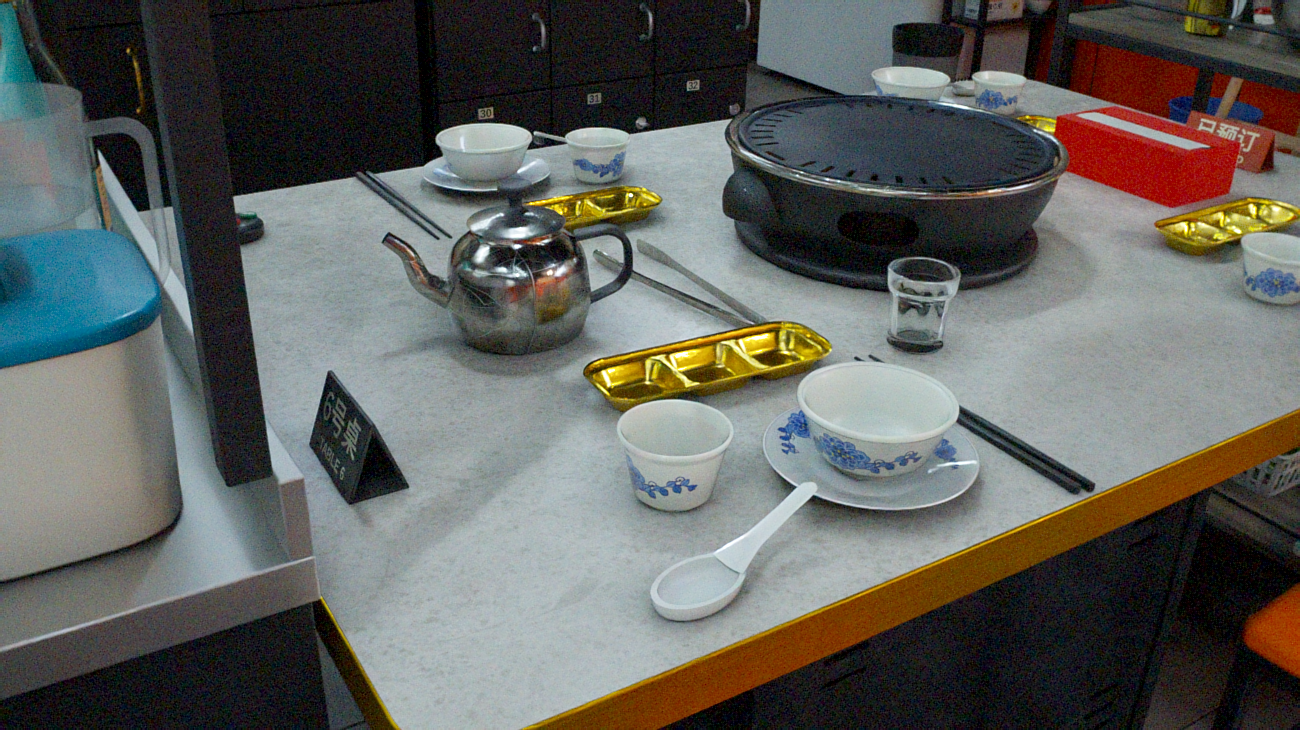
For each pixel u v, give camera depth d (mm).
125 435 594
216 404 567
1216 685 1728
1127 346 1029
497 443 865
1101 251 1233
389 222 1274
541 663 654
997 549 775
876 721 1182
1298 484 1929
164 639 595
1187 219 1278
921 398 843
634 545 755
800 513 790
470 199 1344
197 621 601
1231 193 1417
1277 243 1142
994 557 777
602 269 1165
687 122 3264
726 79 3280
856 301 1105
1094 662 1383
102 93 2448
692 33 3162
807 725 1121
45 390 560
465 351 999
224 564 615
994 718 1309
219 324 551
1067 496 813
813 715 1119
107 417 584
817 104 1337
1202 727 1650
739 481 825
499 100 2946
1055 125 1479
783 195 1127
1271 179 1471
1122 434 891
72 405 570
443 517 779
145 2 486
